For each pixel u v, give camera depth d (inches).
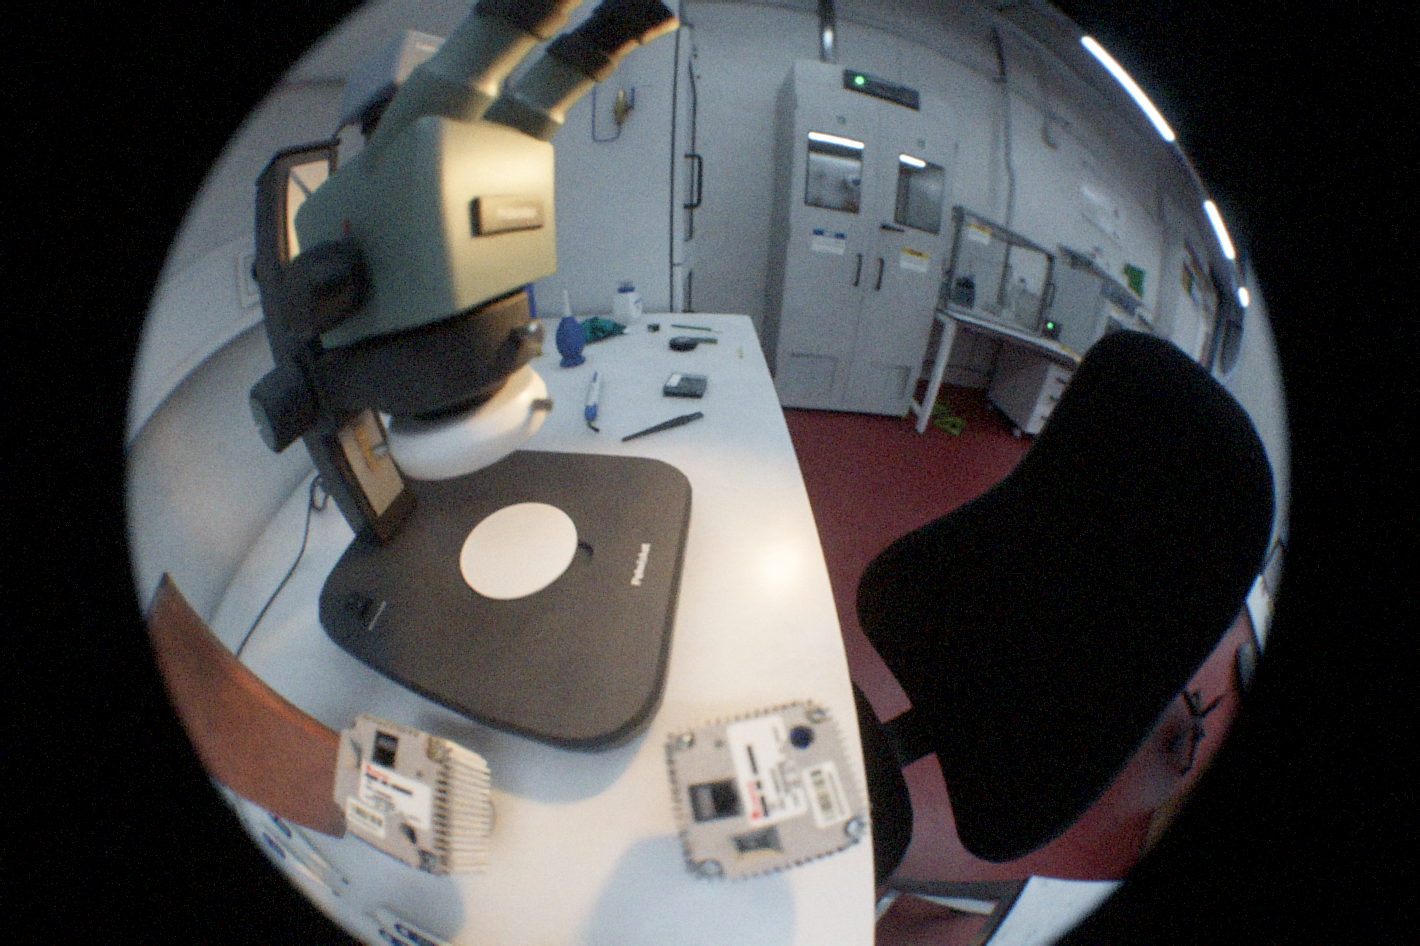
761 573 11.03
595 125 24.54
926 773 24.24
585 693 6.66
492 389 6.31
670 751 4.51
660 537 10.44
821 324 69.76
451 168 2.84
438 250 3.34
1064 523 7.52
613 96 22.43
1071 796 3.53
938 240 55.52
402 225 2.90
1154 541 4.26
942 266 58.87
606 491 11.96
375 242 2.96
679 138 26.10
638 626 8.13
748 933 2.94
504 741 6.32
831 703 7.65
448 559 9.13
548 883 3.60
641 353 26.36
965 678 10.30
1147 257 46.10
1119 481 5.65
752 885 4.03
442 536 9.82
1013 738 7.20
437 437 5.45
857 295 65.30
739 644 9.10
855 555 49.17
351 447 7.39
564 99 3.89
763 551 11.75
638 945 2.55
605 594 8.79
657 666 7.35
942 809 20.33
